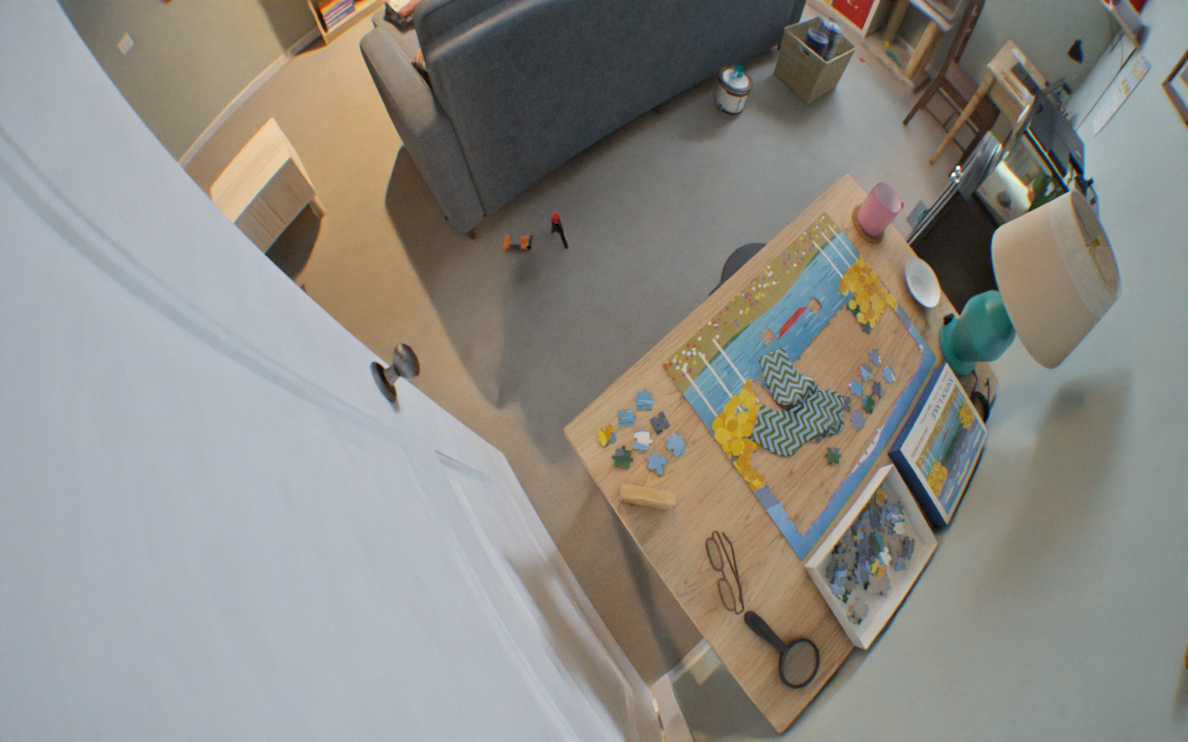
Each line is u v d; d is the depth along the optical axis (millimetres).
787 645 615
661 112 1950
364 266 1678
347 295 1635
